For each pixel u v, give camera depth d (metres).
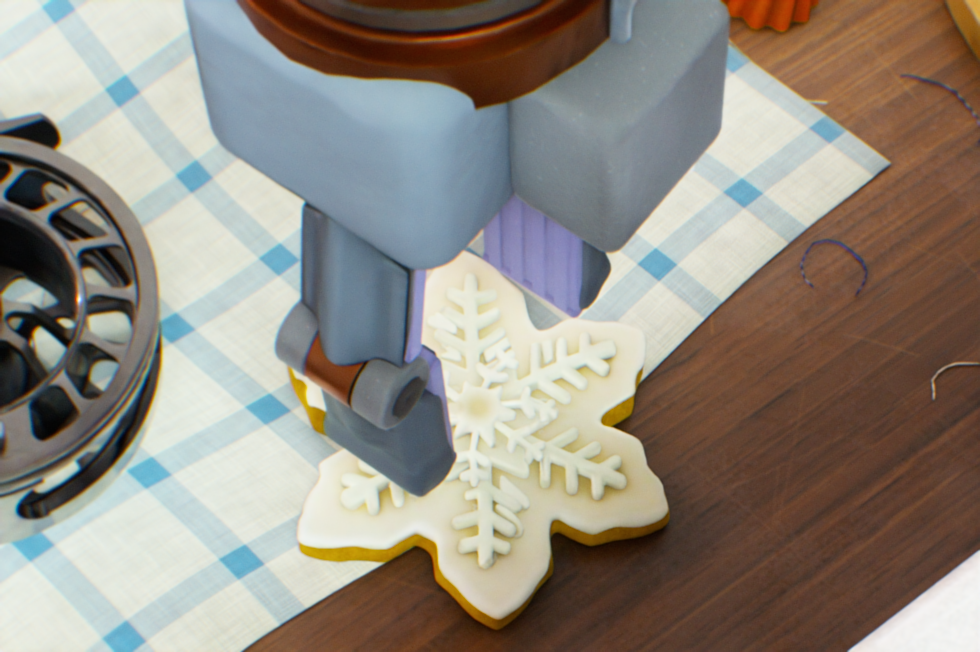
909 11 0.629
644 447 0.561
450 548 0.532
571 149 0.386
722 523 0.554
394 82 0.371
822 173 0.600
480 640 0.534
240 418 0.550
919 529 0.561
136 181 0.574
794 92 0.611
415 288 0.439
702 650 0.540
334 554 0.533
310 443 0.549
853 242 0.593
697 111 0.400
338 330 0.449
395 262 0.433
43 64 0.586
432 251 0.403
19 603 0.522
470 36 0.368
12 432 0.498
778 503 0.559
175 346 0.556
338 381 0.459
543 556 0.535
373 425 0.480
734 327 0.578
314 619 0.531
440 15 0.362
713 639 0.541
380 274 0.436
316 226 0.439
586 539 0.544
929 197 0.603
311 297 0.457
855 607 0.550
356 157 0.386
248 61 0.383
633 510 0.542
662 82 0.382
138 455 0.542
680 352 0.573
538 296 0.574
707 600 0.545
